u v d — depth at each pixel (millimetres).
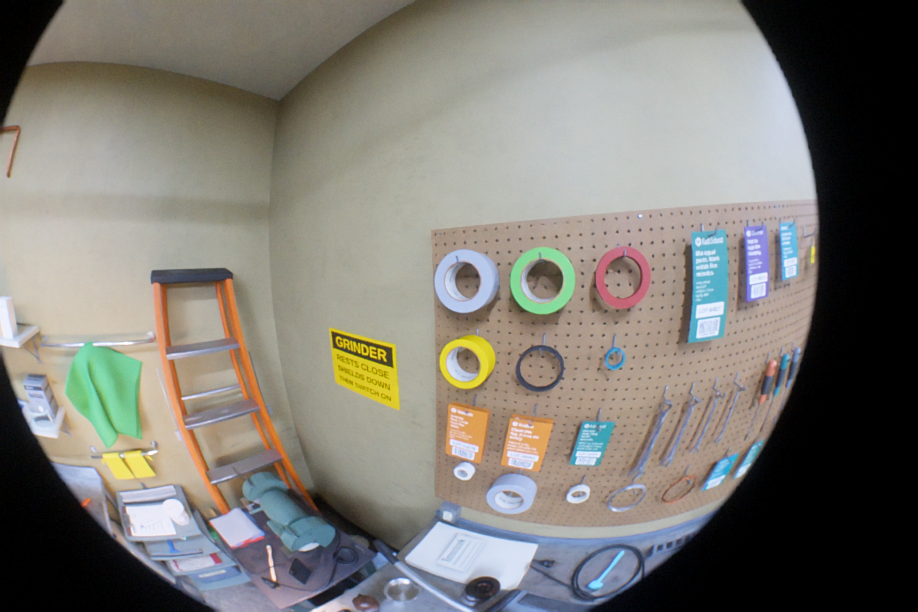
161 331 629
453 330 577
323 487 1079
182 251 863
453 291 513
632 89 328
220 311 951
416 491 652
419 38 668
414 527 646
